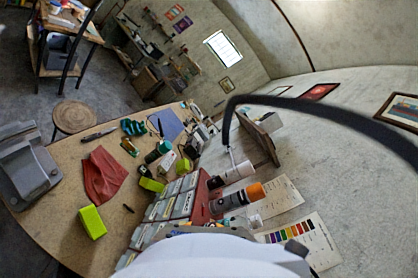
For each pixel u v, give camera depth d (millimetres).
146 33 1856
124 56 1851
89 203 218
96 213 178
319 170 262
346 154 208
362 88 248
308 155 339
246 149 699
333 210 150
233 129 1126
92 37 560
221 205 290
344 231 94
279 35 956
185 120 1321
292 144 449
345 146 226
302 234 167
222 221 208
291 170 354
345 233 89
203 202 303
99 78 1291
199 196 305
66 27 313
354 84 309
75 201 186
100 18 1394
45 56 360
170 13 1626
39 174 106
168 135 829
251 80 2047
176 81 2056
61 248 86
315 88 616
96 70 1278
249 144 722
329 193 188
